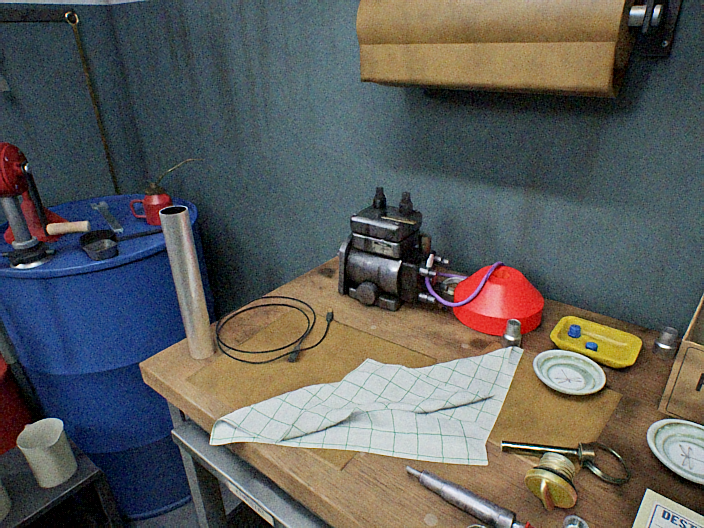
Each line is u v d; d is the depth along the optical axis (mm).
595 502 518
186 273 699
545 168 826
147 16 1385
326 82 1060
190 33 1292
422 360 748
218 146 1399
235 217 1477
